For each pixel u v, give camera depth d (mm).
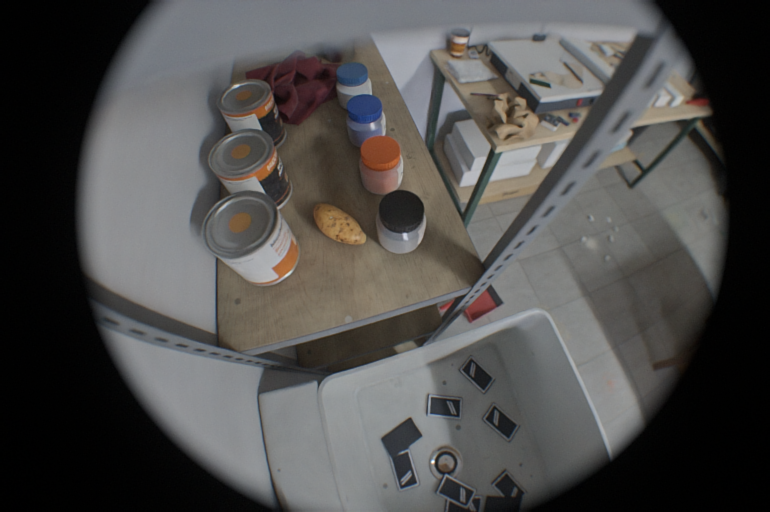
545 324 585
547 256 1590
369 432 692
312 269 469
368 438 684
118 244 254
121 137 286
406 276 469
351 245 495
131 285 260
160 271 318
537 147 1477
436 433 696
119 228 261
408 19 90
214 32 74
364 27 88
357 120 563
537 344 623
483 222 1696
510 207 1763
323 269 470
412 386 758
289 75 700
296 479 406
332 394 549
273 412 462
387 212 433
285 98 677
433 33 96
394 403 733
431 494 615
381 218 431
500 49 1124
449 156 1649
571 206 1787
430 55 1292
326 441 443
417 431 690
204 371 349
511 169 1565
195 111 508
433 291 457
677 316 1399
